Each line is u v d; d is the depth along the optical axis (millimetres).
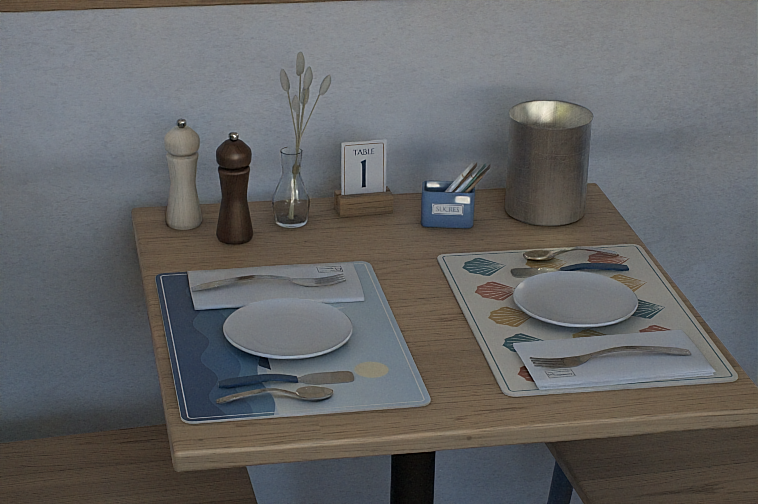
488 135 2733
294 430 2040
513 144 2561
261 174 2690
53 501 2422
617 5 2685
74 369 2765
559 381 2137
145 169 2652
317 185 2714
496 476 2991
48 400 2778
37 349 2739
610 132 2769
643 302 2350
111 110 2605
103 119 2609
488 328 2273
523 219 2584
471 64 2680
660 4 2697
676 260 2885
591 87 2732
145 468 2503
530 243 2524
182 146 2489
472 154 2741
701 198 2846
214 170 2673
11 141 2596
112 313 2738
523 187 2565
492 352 2214
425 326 2283
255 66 2618
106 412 2806
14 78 2559
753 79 2777
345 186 2596
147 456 2532
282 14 2594
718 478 2511
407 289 2380
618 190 2813
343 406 2084
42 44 2546
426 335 2261
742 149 2824
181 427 2041
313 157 2694
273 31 2602
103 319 2739
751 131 2814
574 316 2291
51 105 2585
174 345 2213
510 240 2531
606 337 2242
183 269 2422
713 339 2267
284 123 2663
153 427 2605
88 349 2755
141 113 2615
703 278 2908
